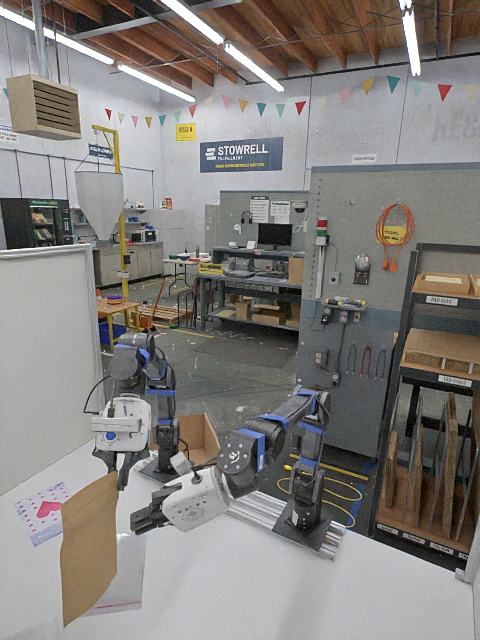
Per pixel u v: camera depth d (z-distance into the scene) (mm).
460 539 1984
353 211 2293
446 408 2176
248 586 943
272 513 1146
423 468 2489
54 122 4883
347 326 2470
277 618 871
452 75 6902
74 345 1374
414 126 7354
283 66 7860
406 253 2219
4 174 6540
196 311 6214
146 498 1220
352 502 2383
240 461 621
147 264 9282
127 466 748
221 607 892
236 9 5955
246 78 8555
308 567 998
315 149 8270
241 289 5905
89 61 7687
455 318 2187
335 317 2504
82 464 1373
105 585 715
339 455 2840
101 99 8085
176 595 917
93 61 7770
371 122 7664
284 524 1099
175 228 9942
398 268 2259
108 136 8398
